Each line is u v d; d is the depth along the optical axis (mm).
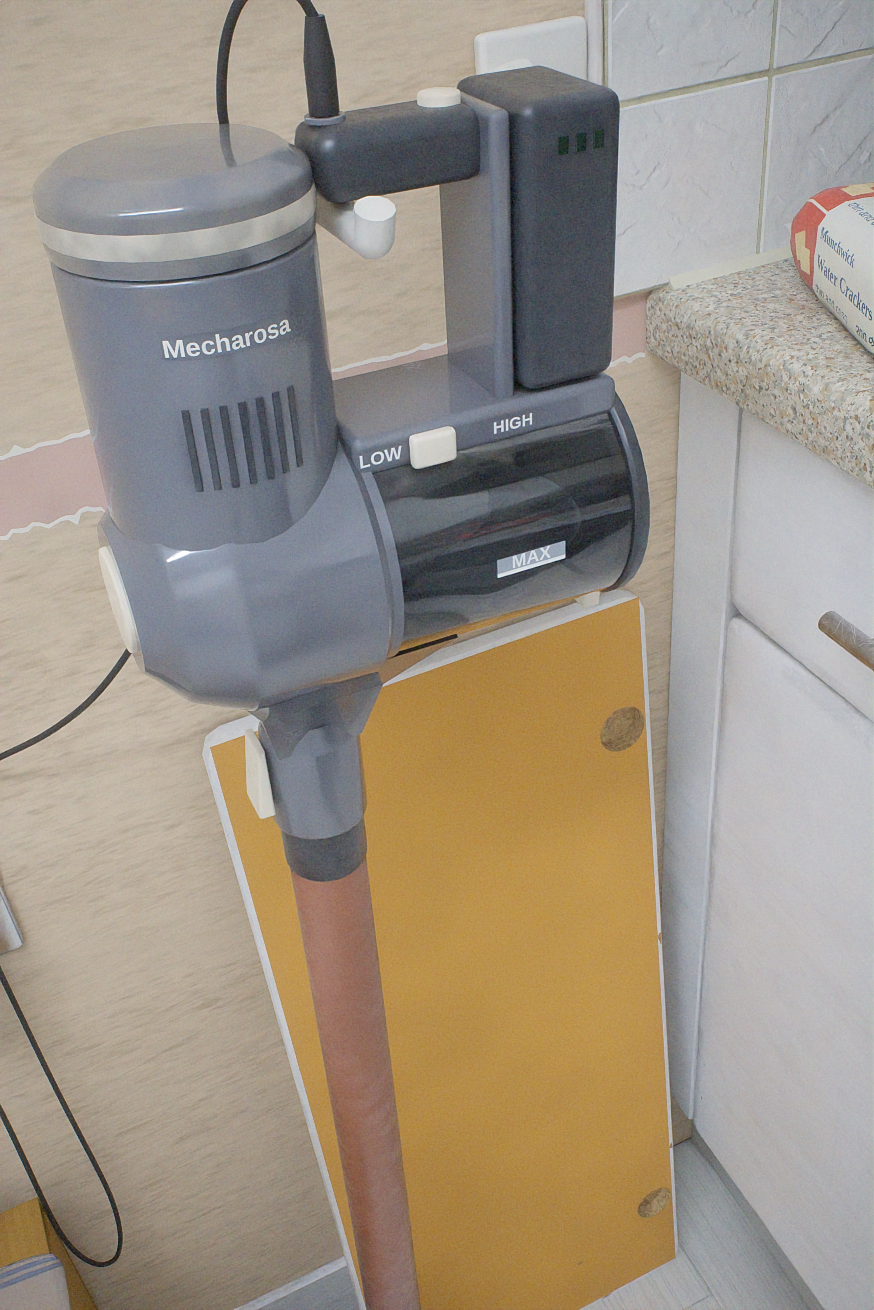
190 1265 1005
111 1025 822
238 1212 995
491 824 826
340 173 409
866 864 712
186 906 795
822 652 685
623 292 681
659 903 931
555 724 812
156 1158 915
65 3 503
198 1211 971
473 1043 912
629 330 705
